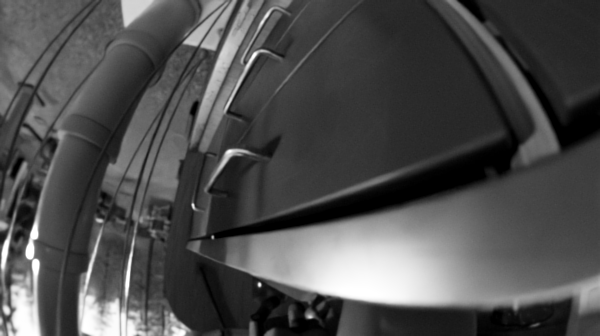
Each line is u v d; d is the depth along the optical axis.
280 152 0.154
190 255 0.773
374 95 0.083
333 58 0.121
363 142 0.083
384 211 0.057
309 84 0.141
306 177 0.115
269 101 0.222
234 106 0.455
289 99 0.167
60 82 0.819
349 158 0.089
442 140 0.053
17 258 3.338
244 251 0.146
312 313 0.563
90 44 0.654
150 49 0.331
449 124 0.051
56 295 0.144
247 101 0.329
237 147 0.157
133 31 0.291
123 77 0.289
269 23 0.364
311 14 0.183
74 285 0.186
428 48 0.060
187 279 0.733
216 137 0.628
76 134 0.218
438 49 0.056
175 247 0.749
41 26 0.365
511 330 0.248
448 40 0.052
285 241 0.100
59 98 0.965
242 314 0.801
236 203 0.226
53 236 0.166
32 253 0.131
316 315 0.559
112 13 0.543
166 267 0.702
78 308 0.182
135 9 0.413
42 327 0.099
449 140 0.051
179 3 0.387
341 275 0.064
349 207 0.566
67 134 0.213
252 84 0.338
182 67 0.959
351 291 0.058
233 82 0.531
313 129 0.121
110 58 0.271
